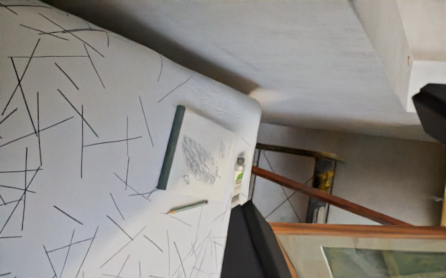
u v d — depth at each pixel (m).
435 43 1.136
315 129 1.999
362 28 0.514
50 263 0.475
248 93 1.211
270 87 1.048
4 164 0.411
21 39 0.411
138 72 0.569
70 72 0.471
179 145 0.660
